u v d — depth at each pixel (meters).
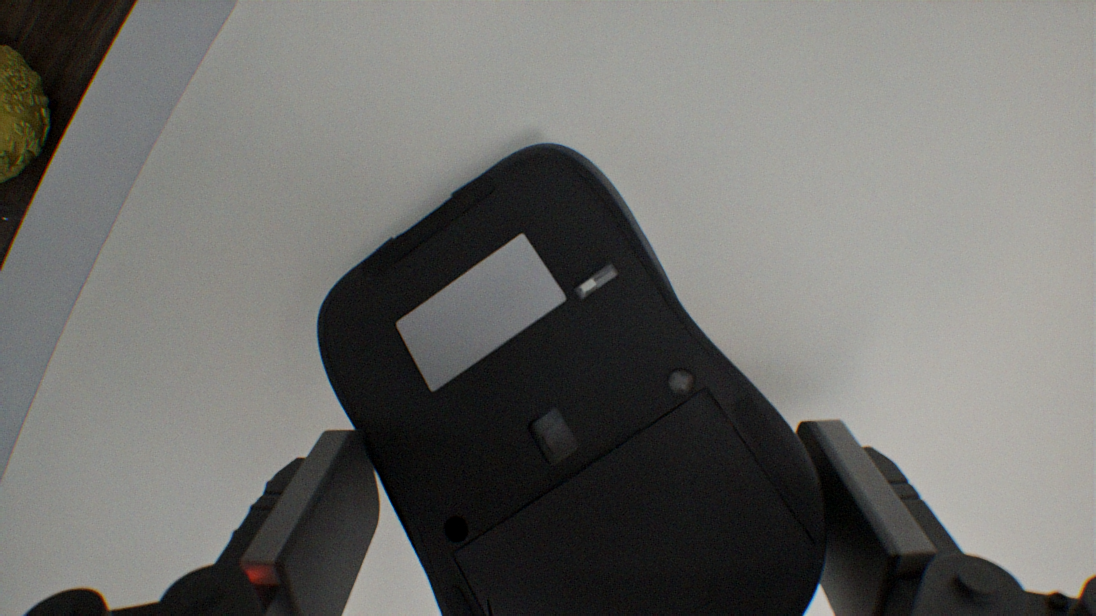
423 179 0.143
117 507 0.153
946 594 0.068
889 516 0.083
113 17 1.066
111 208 0.153
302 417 0.148
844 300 0.138
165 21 0.150
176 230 0.148
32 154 1.002
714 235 0.139
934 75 0.134
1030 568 0.136
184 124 0.147
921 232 0.136
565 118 0.141
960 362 0.136
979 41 0.133
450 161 0.143
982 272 0.135
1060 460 0.135
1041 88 0.132
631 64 0.139
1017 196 0.134
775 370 0.139
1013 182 0.134
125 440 0.152
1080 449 0.134
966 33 0.133
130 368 0.151
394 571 0.148
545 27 0.140
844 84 0.136
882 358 0.137
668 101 0.139
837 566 0.093
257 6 0.145
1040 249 0.134
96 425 0.152
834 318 0.138
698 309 0.140
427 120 0.143
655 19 0.138
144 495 0.152
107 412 0.152
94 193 0.153
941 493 0.137
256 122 0.146
